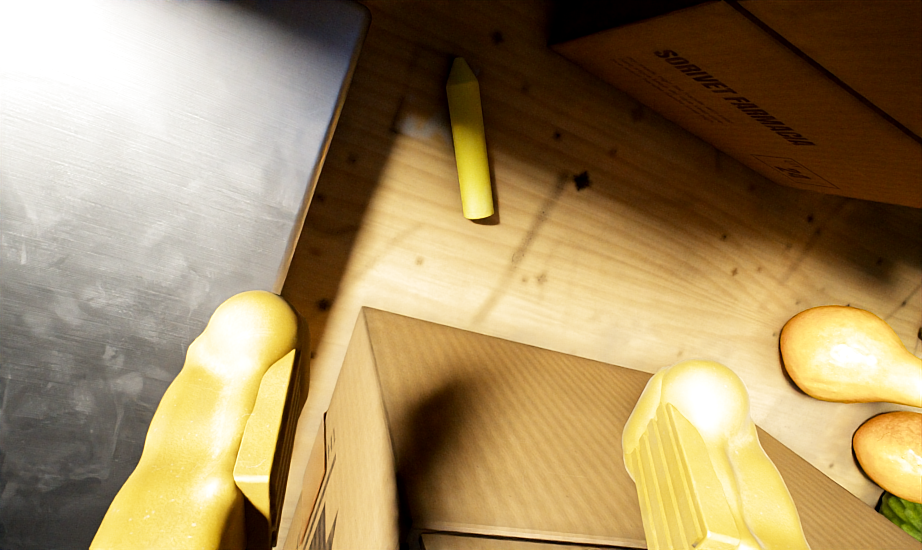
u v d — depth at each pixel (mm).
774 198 355
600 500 182
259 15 198
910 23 125
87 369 217
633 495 193
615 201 322
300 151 215
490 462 181
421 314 308
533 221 311
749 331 383
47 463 223
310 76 208
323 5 202
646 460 105
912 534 433
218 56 198
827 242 379
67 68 186
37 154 191
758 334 387
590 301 338
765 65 188
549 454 201
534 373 284
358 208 281
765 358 396
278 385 88
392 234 290
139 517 67
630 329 353
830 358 341
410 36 263
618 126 308
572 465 199
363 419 216
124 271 210
